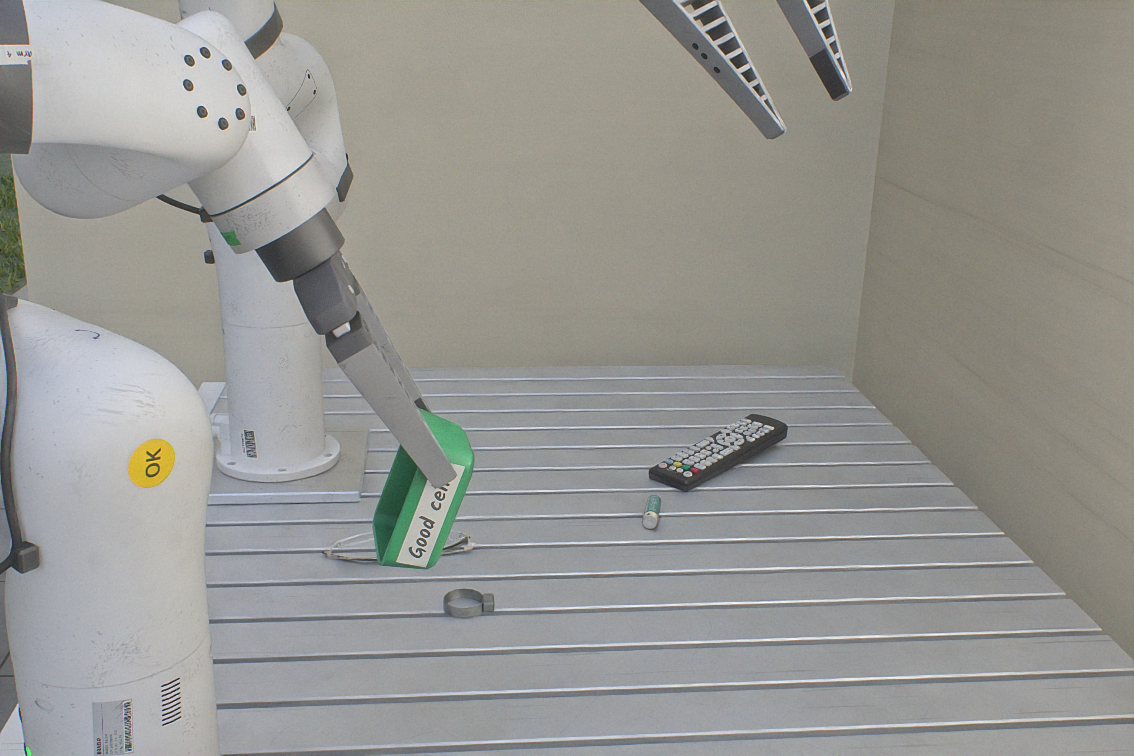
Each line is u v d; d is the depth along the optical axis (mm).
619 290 1856
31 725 572
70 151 617
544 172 1783
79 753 566
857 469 1260
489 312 1847
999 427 1423
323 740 790
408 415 745
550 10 1707
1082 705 853
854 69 1776
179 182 628
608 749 789
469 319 1848
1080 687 875
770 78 1769
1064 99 1269
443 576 1012
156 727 575
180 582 567
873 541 1097
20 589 541
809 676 879
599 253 1833
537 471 1232
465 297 1836
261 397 1145
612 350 1887
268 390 1143
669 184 1807
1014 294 1384
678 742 810
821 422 1393
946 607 983
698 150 1794
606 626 940
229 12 1040
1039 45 1322
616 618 952
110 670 554
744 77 719
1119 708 850
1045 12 1308
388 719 814
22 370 528
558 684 860
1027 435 1354
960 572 1043
